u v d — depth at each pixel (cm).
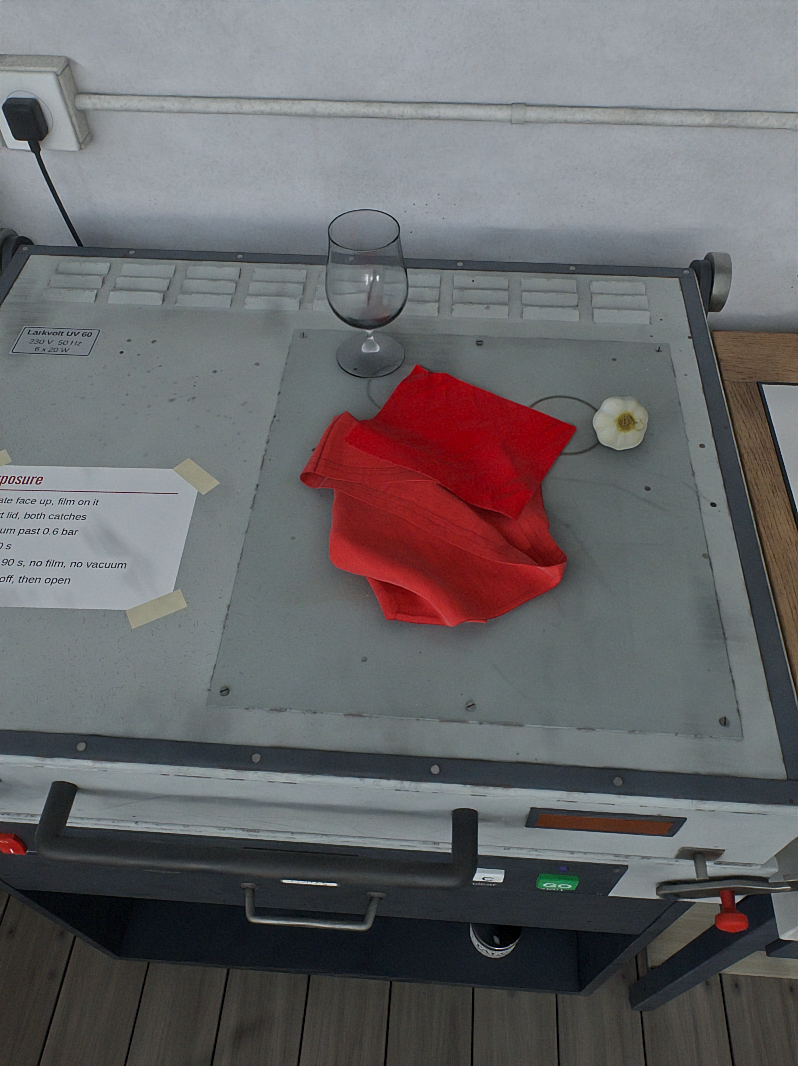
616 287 89.5
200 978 140.7
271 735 58.7
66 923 115.3
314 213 101.7
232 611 64.9
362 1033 135.6
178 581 66.8
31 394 80.2
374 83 88.7
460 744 58.2
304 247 105.7
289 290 89.7
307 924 86.8
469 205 99.4
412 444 74.2
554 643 62.9
